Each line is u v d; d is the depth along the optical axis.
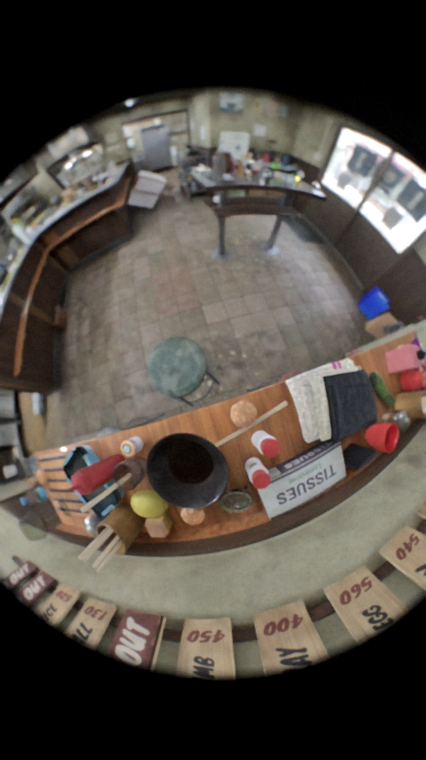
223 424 0.397
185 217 1.624
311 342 1.393
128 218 1.459
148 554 0.253
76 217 0.794
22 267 0.608
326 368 0.403
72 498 0.350
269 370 1.354
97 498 0.224
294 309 1.432
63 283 1.386
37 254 0.769
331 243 1.586
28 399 1.276
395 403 0.404
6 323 0.570
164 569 0.210
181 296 1.432
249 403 0.370
